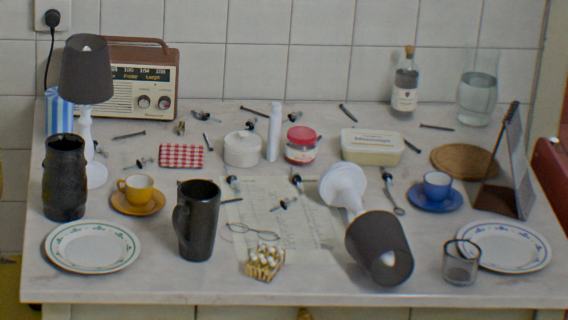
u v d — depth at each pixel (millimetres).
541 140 3409
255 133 3471
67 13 3501
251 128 3482
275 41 3579
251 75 3616
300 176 3268
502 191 3256
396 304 2919
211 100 3641
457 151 3404
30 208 3150
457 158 3376
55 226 3091
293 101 3648
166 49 3460
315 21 3559
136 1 3526
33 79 3606
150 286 2910
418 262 3014
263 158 3368
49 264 2967
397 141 3359
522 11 3562
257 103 3604
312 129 3354
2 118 3648
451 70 3623
